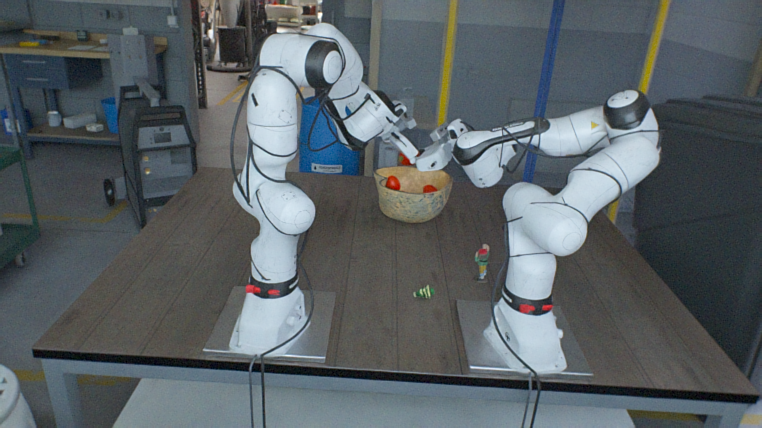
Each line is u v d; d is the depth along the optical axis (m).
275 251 1.300
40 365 2.334
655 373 1.347
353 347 1.380
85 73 4.542
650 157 1.253
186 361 1.317
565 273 1.776
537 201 1.267
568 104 4.549
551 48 4.625
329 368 1.311
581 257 1.882
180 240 1.849
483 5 4.506
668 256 2.197
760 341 2.079
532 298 1.332
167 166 3.050
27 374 2.281
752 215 1.887
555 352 1.316
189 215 2.030
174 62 4.766
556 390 1.312
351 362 1.328
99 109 4.954
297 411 1.851
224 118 6.031
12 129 4.529
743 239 1.930
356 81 1.391
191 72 4.897
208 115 6.111
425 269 1.754
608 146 1.300
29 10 4.620
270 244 1.285
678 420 2.227
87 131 4.628
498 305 1.398
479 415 1.875
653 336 1.486
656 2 4.376
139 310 1.477
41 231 3.430
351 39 4.645
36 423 2.049
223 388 1.932
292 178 2.426
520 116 4.601
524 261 1.317
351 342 1.398
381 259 1.799
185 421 1.787
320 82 1.193
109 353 1.316
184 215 2.028
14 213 3.641
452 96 4.811
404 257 1.819
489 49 4.644
